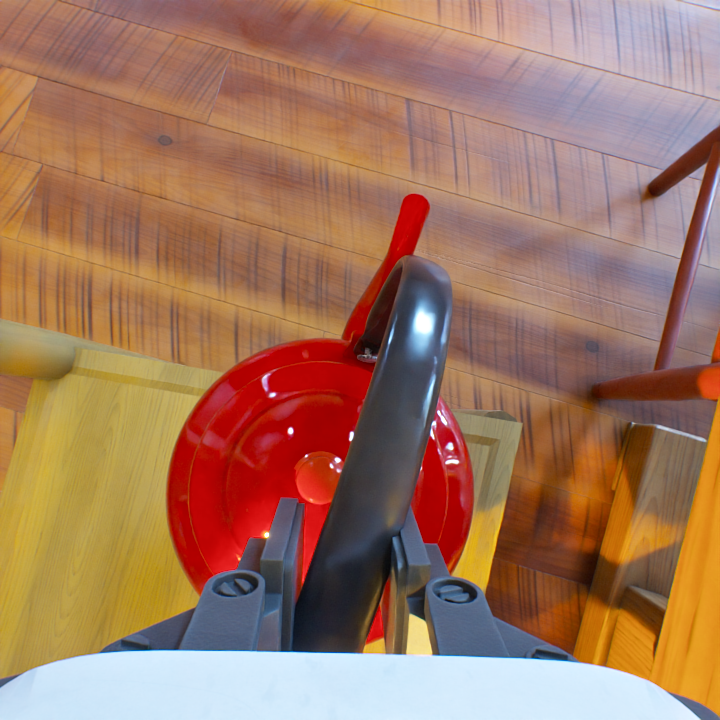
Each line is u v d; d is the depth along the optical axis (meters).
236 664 0.069
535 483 0.863
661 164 0.902
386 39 0.925
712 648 0.127
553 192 0.900
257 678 0.066
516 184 0.902
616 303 0.884
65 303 0.894
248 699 0.061
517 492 0.862
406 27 0.926
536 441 0.868
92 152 0.914
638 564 0.769
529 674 0.071
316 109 0.916
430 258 0.893
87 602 0.405
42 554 0.408
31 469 0.413
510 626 0.102
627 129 0.908
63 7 0.935
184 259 0.898
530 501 0.861
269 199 0.904
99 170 0.911
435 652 0.088
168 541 0.408
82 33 0.931
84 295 0.895
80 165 0.912
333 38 0.926
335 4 0.931
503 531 0.858
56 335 0.407
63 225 0.904
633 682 0.071
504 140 0.908
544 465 0.865
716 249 0.890
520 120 0.911
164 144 0.914
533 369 0.877
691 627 0.136
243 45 0.926
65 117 0.919
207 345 0.886
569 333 0.881
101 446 0.414
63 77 0.925
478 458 0.411
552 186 0.901
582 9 0.925
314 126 0.914
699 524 0.144
